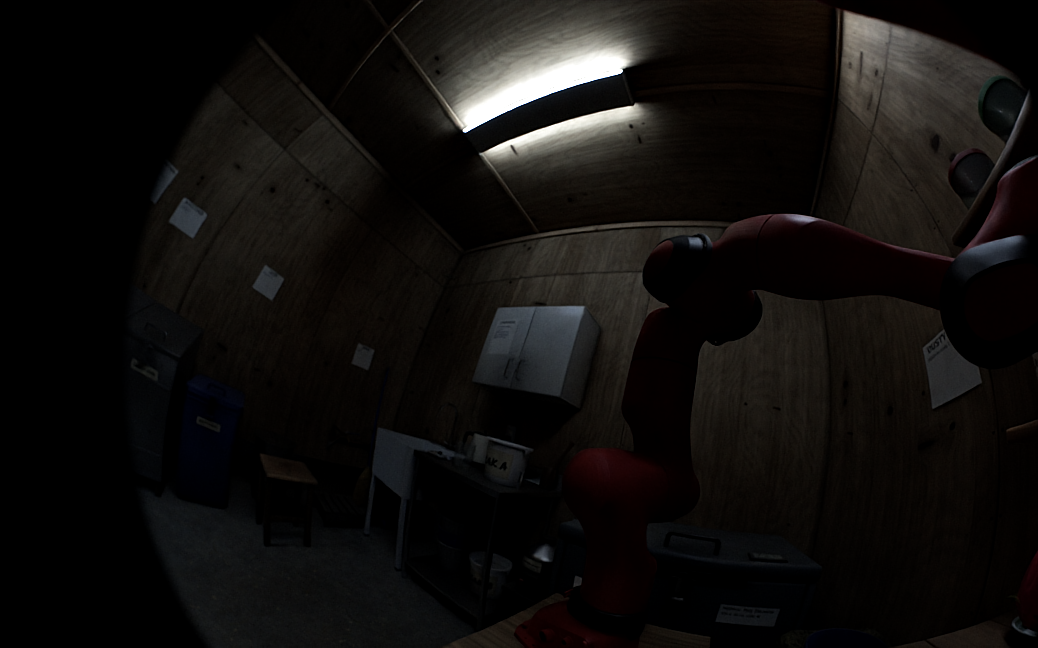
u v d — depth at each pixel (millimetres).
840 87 659
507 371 1728
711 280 375
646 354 437
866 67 404
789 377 1490
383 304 2120
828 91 751
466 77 1016
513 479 1340
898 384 688
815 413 1371
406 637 666
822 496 1200
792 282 272
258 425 984
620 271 2114
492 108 1280
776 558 695
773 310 1657
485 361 1819
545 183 1967
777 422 1430
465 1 503
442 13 536
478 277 2671
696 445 1529
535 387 1623
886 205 660
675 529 1130
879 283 231
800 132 1079
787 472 1317
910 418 593
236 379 810
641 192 1930
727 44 731
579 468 342
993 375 257
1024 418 156
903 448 604
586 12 667
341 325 1720
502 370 1743
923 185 414
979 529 208
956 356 391
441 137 1474
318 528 1024
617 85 1063
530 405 1929
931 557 326
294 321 1277
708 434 1530
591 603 324
